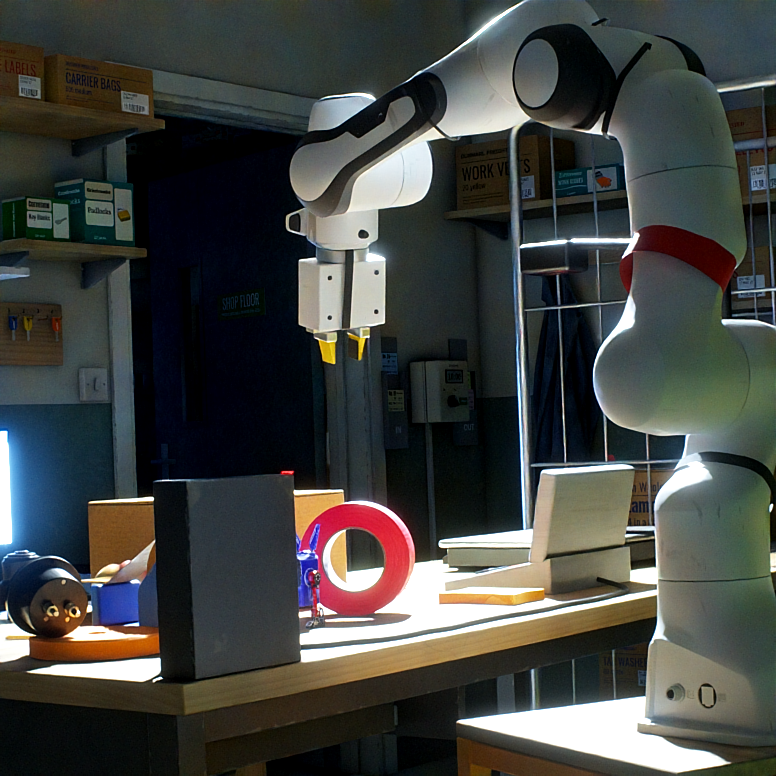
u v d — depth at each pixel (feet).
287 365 19.822
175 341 21.721
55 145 15.926
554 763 5.519
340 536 8.606
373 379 19.308
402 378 19.656
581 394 19.830
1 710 6.453
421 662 6.600
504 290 20.795
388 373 19.541
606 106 5.890
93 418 16.147
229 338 20.755
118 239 15.677
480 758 5.912
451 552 9.780
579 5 6.253
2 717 6.450
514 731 5.777
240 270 20.548
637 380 5.492
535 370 19.941
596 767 5.308
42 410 15.672
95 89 15.169
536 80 5.897
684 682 5.598
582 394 19.826
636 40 6.016
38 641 6.386
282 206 19.852
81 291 16.101
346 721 7.203
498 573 8.338
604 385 5.581
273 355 20.038
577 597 8.002
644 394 5.491
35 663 6.289
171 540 5.734
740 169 18.018
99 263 15.990
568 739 5.579
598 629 7.841
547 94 5.888
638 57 5.922
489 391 20.924
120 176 16.482
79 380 16.019
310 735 7.025
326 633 6.953
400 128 6.591
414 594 8.502
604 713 6.057
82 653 6.302
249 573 5.909
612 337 5.614
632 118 5.821
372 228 7.380
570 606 7.612
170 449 21.857
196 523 5.723
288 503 6.079
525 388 11.689
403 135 6.591
